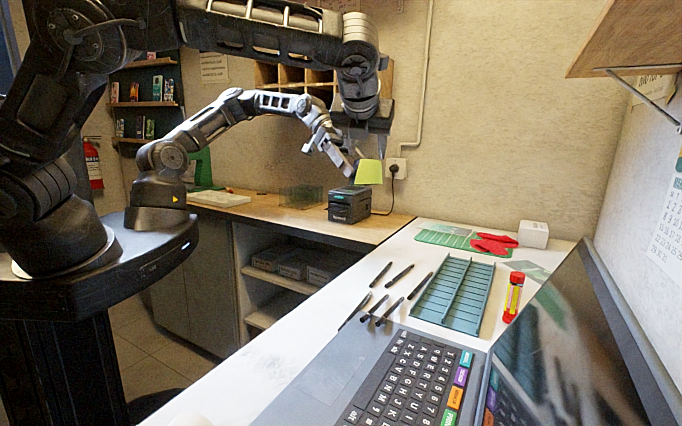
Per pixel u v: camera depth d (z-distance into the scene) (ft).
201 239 4.861
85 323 2.821
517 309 1.939
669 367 1.585
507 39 3.475
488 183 3.889
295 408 1.266
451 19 3.699
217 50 1.369
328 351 1.595
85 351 2.832
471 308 2.114
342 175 4.892
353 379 1.422
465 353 1.602
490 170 3.846
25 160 1.496
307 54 1.428
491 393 1.214
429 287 2.368
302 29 1.306
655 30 1.285
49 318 1.823
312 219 4.109
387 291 2.330
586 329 0.853
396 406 1.284
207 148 5.764
